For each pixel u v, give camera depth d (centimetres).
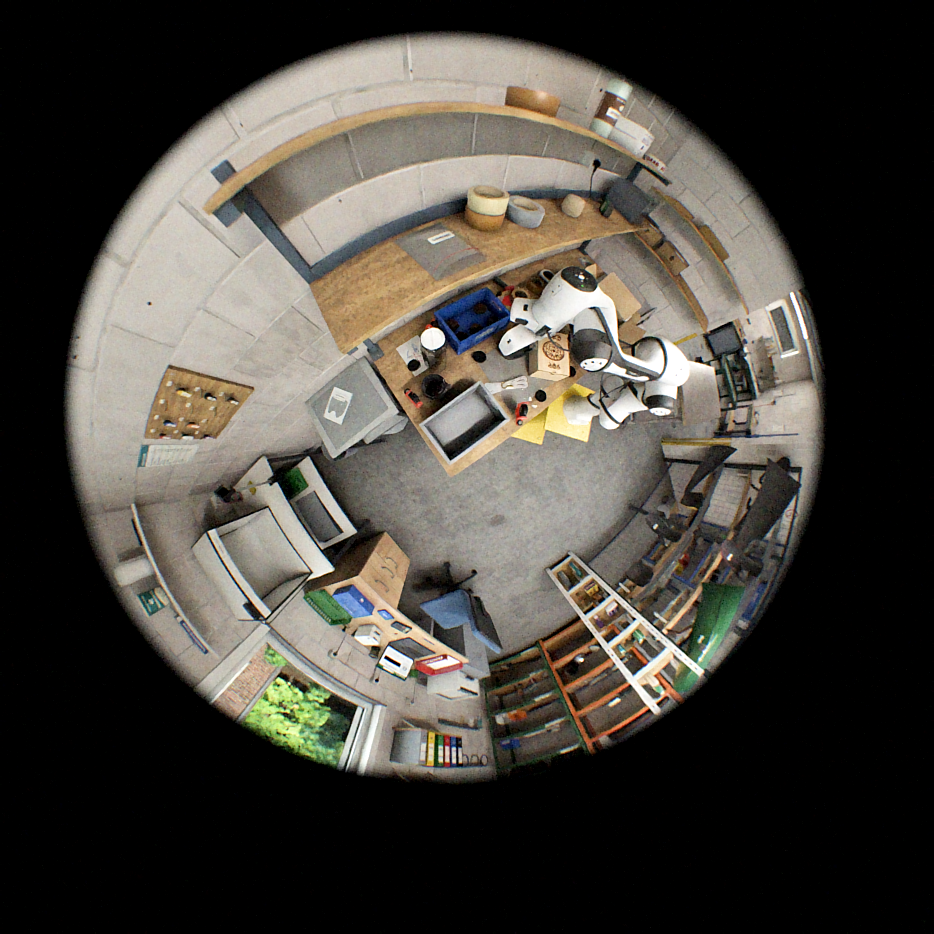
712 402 88.6
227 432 59.0
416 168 25.1
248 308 32.0
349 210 28.5
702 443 103.3
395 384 87.1
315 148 10.6
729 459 67.3
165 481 32.5
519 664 120.5
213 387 37.2
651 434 171.2
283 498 90.5
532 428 172.5
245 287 27.0
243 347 39.5
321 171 16.0
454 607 111.1
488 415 84.9
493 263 36.3
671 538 78.5
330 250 35.9
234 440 66.4
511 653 135.3
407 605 151.3
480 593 153.5
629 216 39.7
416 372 87.6
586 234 39.0
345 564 120.0
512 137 19.4
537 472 169.1
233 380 44.5
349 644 78.6
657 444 169.5
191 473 49.0
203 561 36.3
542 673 84.6
